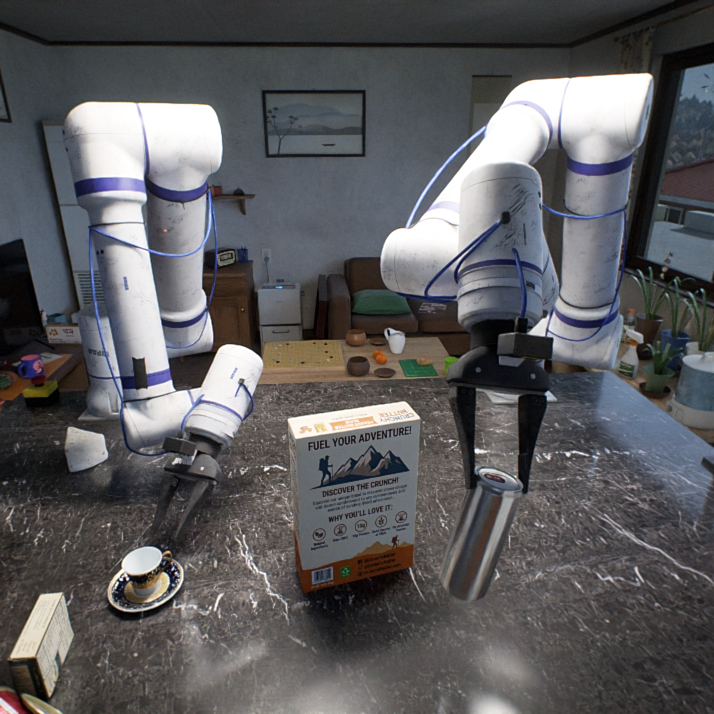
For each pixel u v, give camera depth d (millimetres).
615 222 1176
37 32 3372
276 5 2754
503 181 616
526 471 580
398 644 806
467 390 585
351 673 762
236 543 1012
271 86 3877
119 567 956
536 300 598
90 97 3830
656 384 2299
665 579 923
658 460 1270
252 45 3726
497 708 714
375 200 4225
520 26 3278
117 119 987
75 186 1006
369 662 778
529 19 3095
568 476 1210
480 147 990
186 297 1378
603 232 1187
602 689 738
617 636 817
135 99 3853
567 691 735
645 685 743
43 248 3588
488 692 735
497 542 570
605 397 1586
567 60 3936
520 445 599
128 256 1029
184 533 1039
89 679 756
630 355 2487
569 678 753
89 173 982
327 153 4066
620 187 1123
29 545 1010
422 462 1267
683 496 1140
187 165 1078
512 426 1426
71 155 991
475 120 4046
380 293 3920
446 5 2773
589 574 935
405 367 2894
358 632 826
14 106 3289
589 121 1041
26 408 1539
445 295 787
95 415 1475
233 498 1142
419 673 762
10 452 1318
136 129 1000
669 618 847
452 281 759
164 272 1298
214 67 3809
